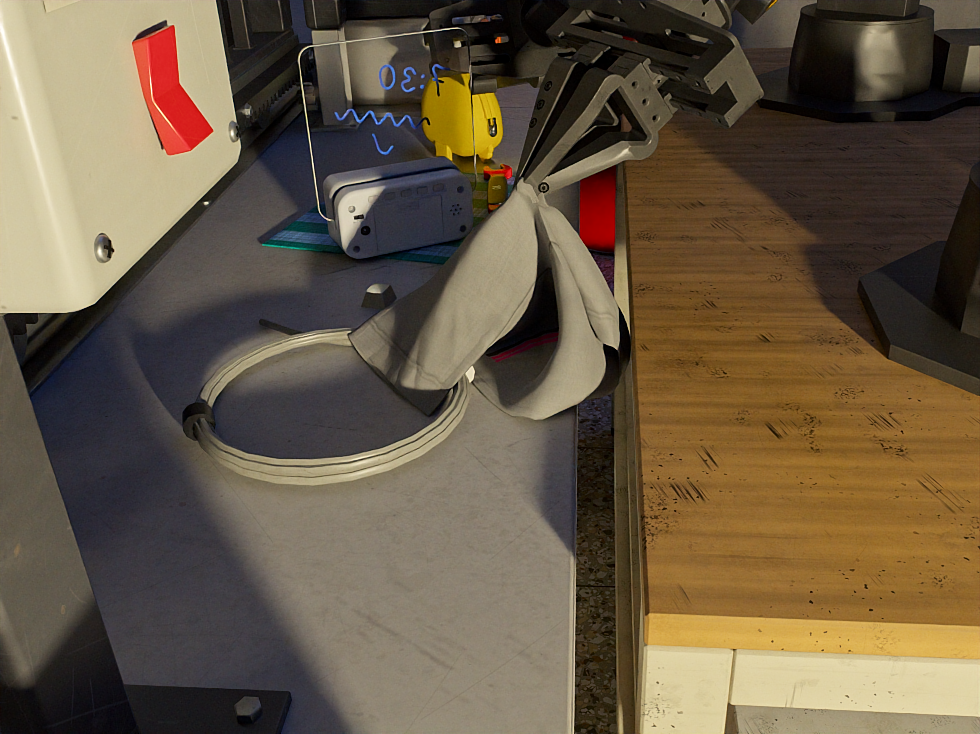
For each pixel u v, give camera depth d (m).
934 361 0.486
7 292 0.162
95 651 0.284
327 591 0.395
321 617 0.382
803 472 0.425
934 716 0.686
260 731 0.328
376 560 0.410
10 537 0.242
